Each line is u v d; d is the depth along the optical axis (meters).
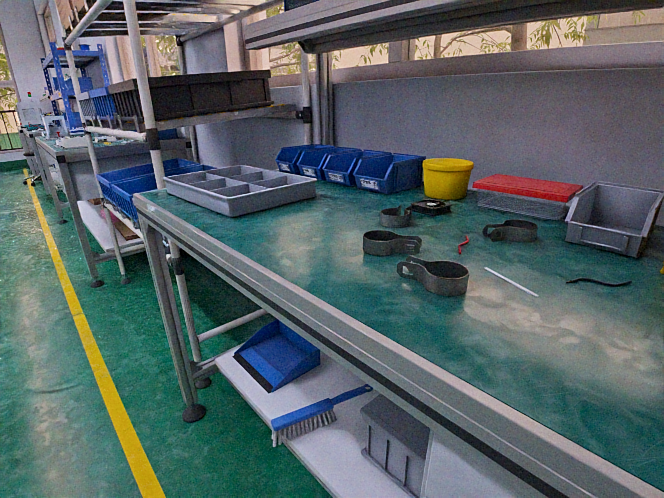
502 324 0.359
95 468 1.040
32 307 1.915
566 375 0.289
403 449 0.728
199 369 1.184
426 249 0.544
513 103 0.815
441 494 0.350
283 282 0.454
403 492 0.774
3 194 4.654
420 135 1.026
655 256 0.503
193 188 0.786
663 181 0.650
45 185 4.226
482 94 0.862
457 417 0.290
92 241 2.864
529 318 0.368
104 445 1.116
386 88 1.067
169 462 1.063
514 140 0.837
